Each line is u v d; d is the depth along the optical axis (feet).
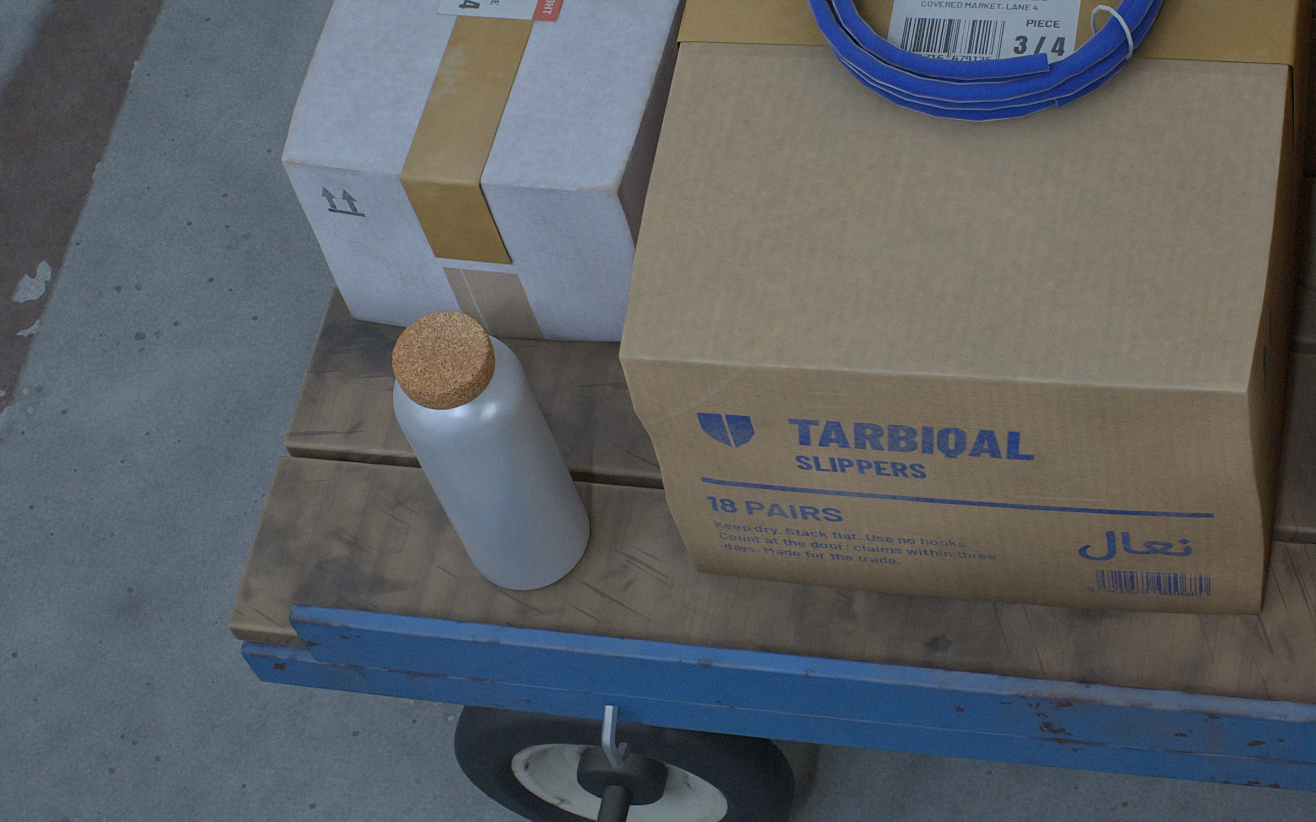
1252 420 4.463
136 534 7.085
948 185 4.645
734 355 4.539
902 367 4.471
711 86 4.841
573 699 5.262
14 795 6.734
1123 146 4.630
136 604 6.972
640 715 5.268
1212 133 4.615
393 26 5.348
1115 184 4.592
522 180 5.094
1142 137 4.633
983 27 4.810
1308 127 5.555
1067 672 5.007
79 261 7.597
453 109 5.208
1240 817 6.190
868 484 4.790
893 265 4.578
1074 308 4.477
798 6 4.902
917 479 4.745
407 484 5.453
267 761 6.672
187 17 8.016
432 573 5.336
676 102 4.835
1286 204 4.762
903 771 6.389
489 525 5.047
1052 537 4.843
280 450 7.148
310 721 6.712
